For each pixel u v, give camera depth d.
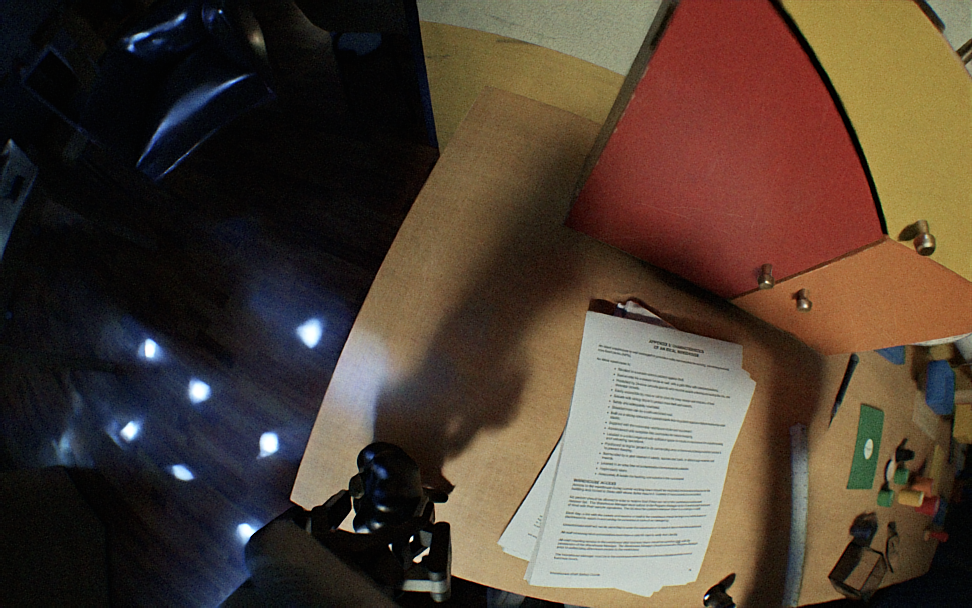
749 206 0.193
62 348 0.904
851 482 0.306
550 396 0.325
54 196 0.476
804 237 0.186
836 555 0.281
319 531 0.165
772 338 0.354
